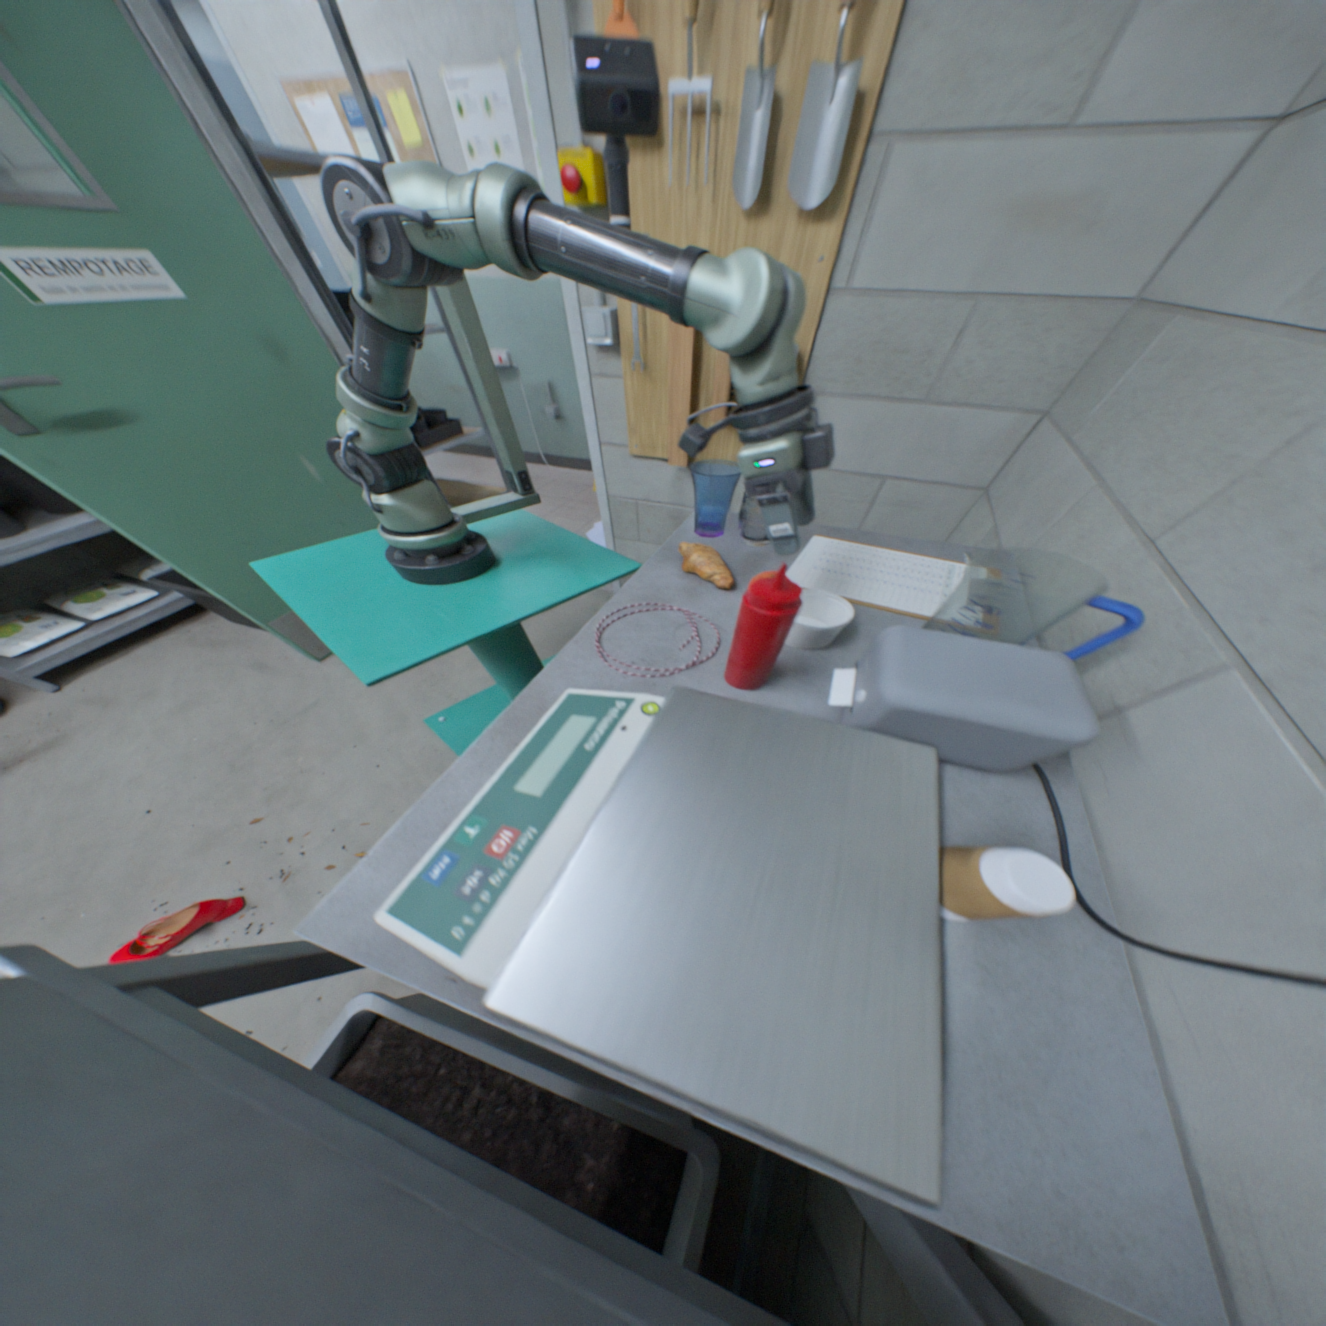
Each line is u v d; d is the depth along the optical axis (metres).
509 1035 0.638
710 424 1.087
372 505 0.570
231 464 1.136
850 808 0.270
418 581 0.682
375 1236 0.169
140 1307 0.126
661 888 0.234
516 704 0.462
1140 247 0.659
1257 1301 0.204
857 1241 0.461
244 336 1.065
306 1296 0.142
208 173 0.919
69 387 0.863
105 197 0.818
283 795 1.194
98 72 0.765
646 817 0.264
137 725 1.361
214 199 0.940
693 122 0.675
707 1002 0.199
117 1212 0.148
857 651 0.532
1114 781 0.388
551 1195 0.504
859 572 0.661
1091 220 0.651
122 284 0.872
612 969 0.208
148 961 0.321
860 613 0.590
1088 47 0.538
